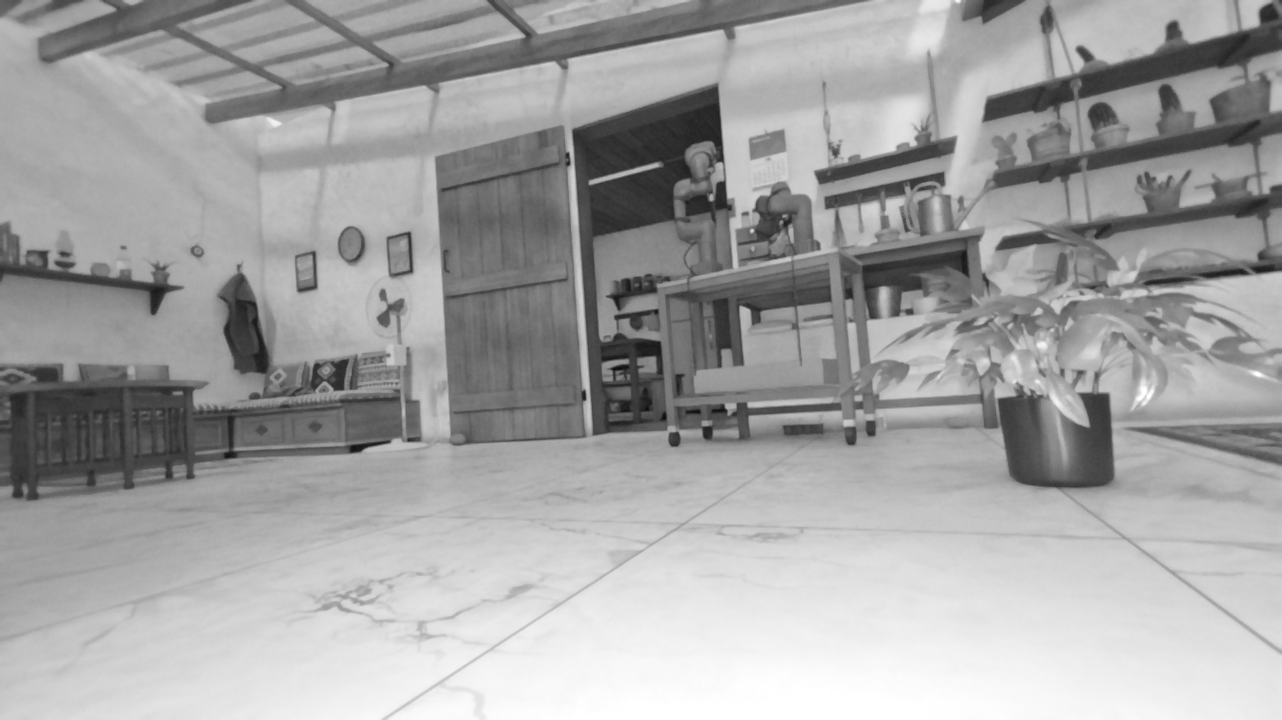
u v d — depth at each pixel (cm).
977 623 50.7
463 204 381.6
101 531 136.6
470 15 327.0
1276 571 58.5
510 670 48.1
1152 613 50.5
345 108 456.9
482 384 373.1
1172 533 73.3
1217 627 47.2
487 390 371.7
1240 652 43.1
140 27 329.6
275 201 492.7
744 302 267.5
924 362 114.2
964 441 188.6
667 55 338.2
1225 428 169.4
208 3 300.9
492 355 371.2
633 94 347.3
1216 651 43.4
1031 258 118.2
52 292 376.4
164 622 67.4
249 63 402.3
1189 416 211.6
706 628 53.6
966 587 59.4
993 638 47.7
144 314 419.3
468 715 41.5
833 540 80.5
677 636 52.3
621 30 305.8
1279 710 35.9
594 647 51.3
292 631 61.1
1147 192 230.0
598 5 308.3
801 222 224.2
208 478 262.0
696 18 287.7
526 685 45.3
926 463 146.3
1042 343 99.3
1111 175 248.0
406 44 363.4
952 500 101.0
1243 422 188.0
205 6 302.7
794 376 218.8
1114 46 248.7
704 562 74.4
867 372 120.7
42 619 72.5
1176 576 58.8
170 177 442.3
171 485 241.3
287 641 58.4
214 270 463.7
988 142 267.7
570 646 51.9
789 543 80.6
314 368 452.2
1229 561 62.1
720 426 367.2
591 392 361.0
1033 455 107.0
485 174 373.9
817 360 213.7
